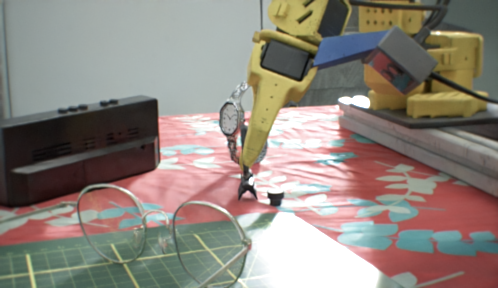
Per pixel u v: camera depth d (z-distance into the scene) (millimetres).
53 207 374
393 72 500
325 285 342
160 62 1377
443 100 609
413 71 487
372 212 465
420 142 608
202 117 856
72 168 518
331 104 3290
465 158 527
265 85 489
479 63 653
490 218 445
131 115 570
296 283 346
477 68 657
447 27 3480
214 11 1390
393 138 649
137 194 520
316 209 475
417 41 499
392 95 657
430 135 579
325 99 3275
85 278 355
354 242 409
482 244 398
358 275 354
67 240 413
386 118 635
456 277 352
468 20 3933
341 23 515
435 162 573
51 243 408
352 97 3316
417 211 465
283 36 500
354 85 3217
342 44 495
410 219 448
